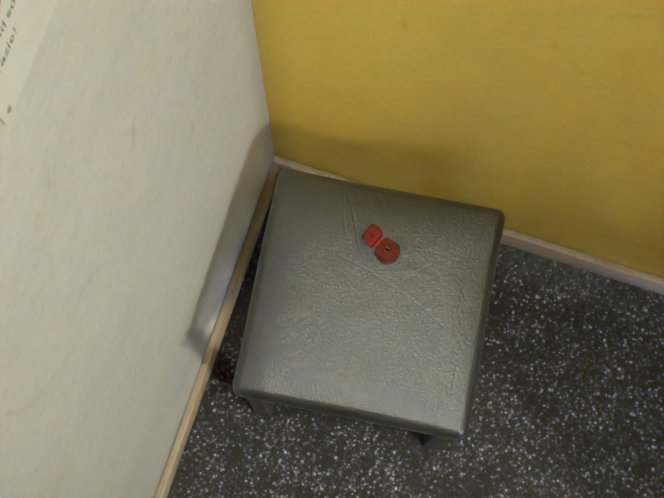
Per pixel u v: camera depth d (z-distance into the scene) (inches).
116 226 53.09
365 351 74.60
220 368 92.43
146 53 49.11
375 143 82.68
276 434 91.37
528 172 78.29
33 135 39.11
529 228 90.07
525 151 74.78
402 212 76.43
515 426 91.45
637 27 54.87
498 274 93.90
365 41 66.43
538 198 82.69
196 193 68.17
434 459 90.95
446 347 74.65
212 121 66.26
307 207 76.54
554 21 56.93
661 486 90.49
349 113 78.55
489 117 71.29
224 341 92.86
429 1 59.17
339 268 75.62
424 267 75.60
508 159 77.16
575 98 64.65
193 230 70.73
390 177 89.08
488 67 64.44
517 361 92.48
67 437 56.42
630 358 92.51
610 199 78.17
